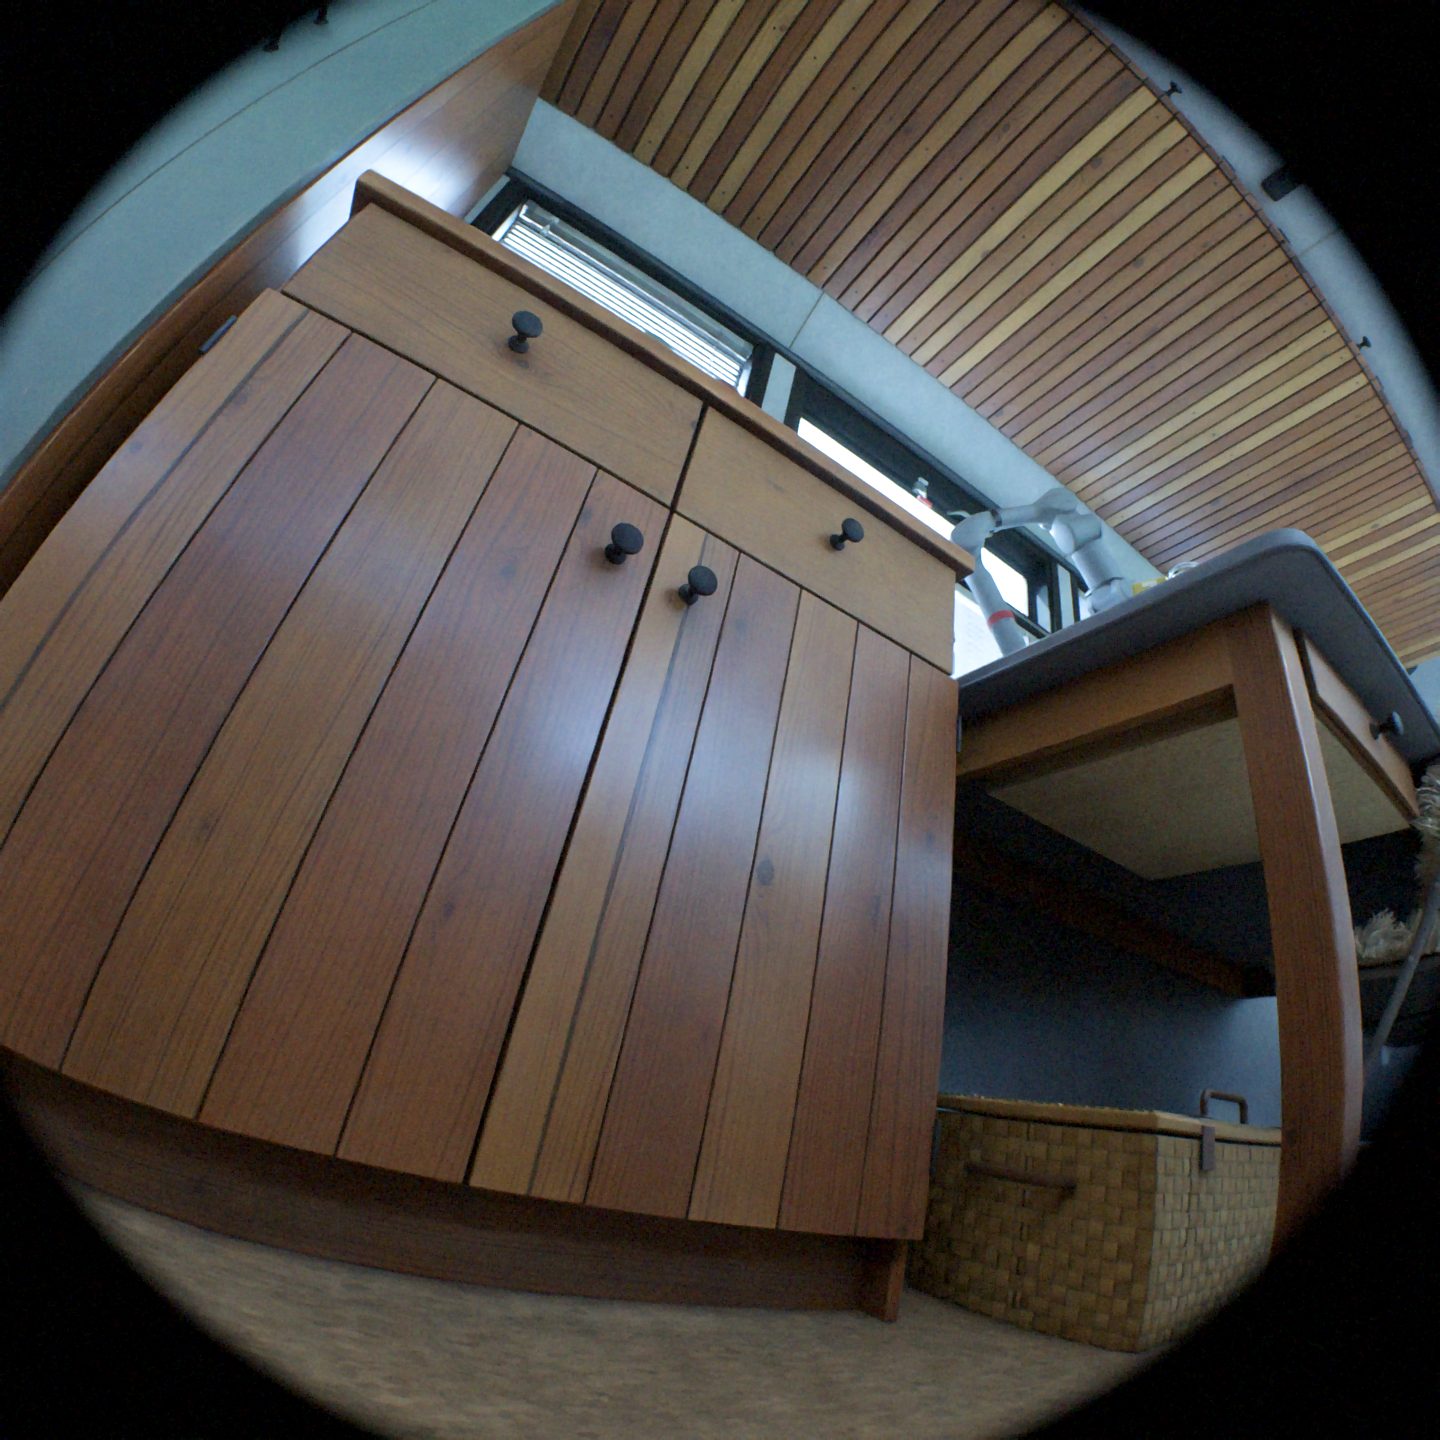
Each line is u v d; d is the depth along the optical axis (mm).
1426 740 786
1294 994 506
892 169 1320
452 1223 456
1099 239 1331
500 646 568
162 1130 388
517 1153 448
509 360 675
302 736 469
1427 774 800
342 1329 312
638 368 766
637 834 575
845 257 1505
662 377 781
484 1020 468
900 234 1429
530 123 1334
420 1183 455
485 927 490
